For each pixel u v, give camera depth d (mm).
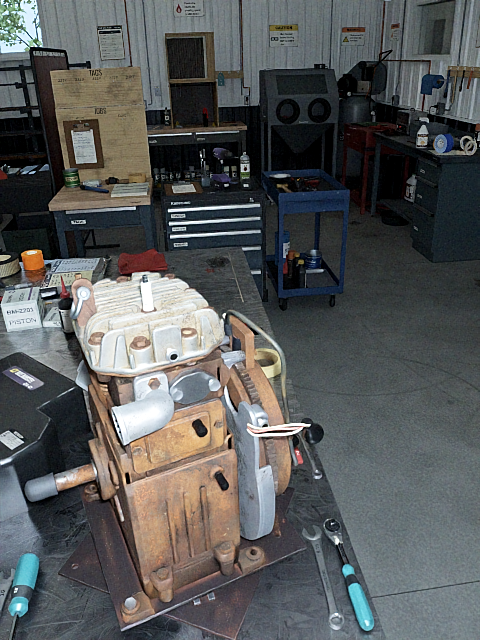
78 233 3623
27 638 724
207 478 679
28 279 1960
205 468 672
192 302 629
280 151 6899
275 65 6408
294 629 730
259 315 1632
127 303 636
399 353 3122
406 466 2266
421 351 3135
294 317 3589
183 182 3389
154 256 2101
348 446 2397
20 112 5960
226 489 657
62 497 970
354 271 4311
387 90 6318
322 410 2646
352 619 741
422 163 4390
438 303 3724
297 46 6317
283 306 3634
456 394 2731
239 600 768
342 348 3195
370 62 6222
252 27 6182
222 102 6534
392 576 1783
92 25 5968
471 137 4241
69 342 1510
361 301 3789
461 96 4676
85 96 3283
